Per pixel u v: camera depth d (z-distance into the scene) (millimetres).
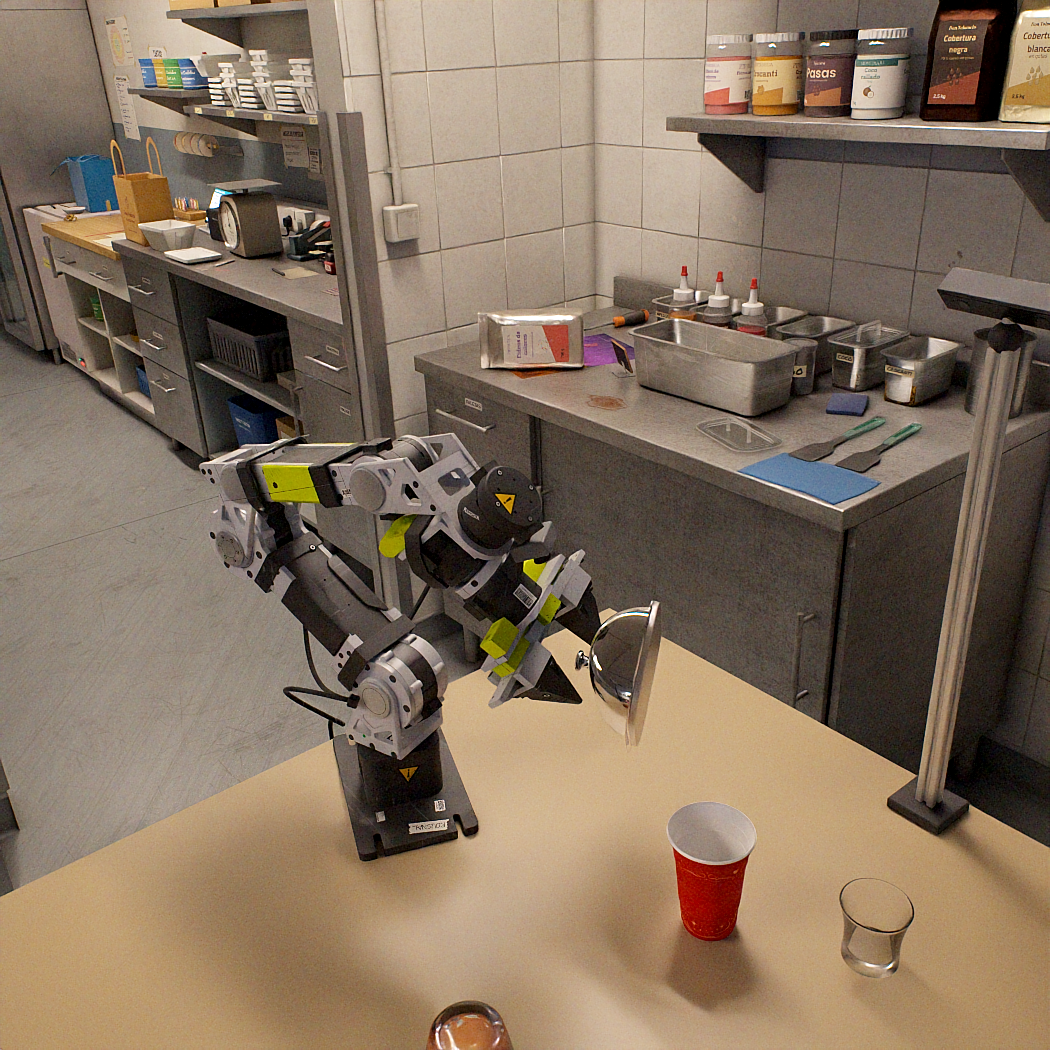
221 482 1061
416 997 912
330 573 1108
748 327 2224
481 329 2349
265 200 3677
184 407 4137
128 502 4027
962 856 1039
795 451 1849
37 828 2369
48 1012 918
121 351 4831
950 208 2066
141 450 4538
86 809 2420
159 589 3375
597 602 2306
